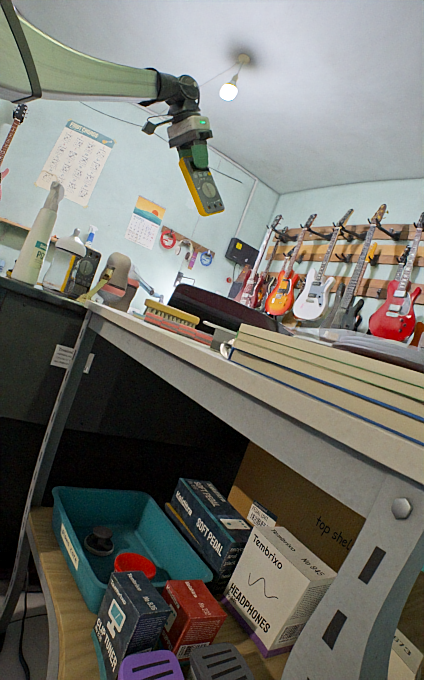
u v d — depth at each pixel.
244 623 0.663
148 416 1.011
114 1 2.168
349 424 0.225
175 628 0.528
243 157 3.725
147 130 0.738
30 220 3.044
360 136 2.600
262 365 0.330
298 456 0.264
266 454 0.990
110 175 3.298
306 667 0.202
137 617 0.446
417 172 2.717
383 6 1.711
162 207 3.622
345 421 0.228
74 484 1.094
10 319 0.778
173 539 0.797
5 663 0.841
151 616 0.457
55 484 1.062
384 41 1.798
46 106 2.817
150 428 1.023
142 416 1.001
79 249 0.829
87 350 0.834
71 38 2.560
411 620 0.859
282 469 0.939
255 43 2.015
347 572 0.204
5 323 0.774
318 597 0.612
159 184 3.555
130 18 2.196
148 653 0.451
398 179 2.977
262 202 4.213
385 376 0.232
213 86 2.611
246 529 0.816
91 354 0.889
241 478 1.035
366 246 2.704
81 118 3.007
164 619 0.475
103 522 0.877
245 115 2.926
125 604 0.473
